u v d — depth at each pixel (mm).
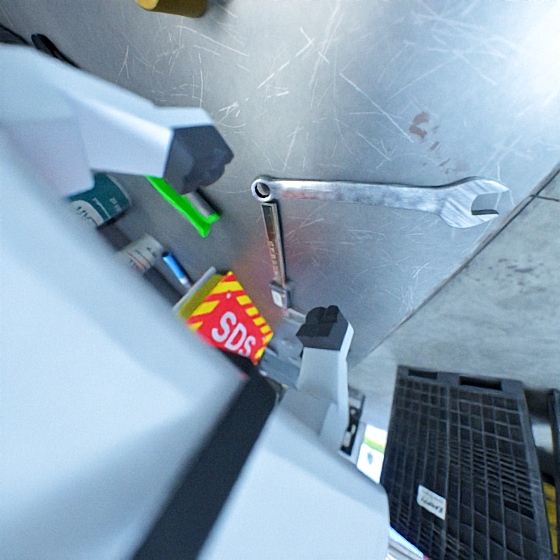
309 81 83
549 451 2086
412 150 85
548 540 802
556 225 613
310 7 64
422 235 114
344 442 3860
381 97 76
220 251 272
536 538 848
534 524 887
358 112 84
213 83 103
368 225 128
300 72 82
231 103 107
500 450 1206
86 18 101
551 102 53
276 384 7177
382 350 2152
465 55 56
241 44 83
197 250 312
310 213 145
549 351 1020
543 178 67
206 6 76
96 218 251
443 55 58
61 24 111
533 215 632
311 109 92
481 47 53
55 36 120
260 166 134
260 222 182
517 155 67
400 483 1484
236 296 331
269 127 109
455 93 64
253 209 172
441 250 115
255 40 79
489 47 52
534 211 622
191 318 255
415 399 1875
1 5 117
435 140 78
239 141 125
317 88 84
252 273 276
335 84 80
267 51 81
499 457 1186
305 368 73
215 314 293
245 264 265
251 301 376
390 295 170
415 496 1359
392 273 150
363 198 111
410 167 91
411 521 1270
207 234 234
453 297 1111
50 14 108
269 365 888
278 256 200
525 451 1095
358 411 4323
